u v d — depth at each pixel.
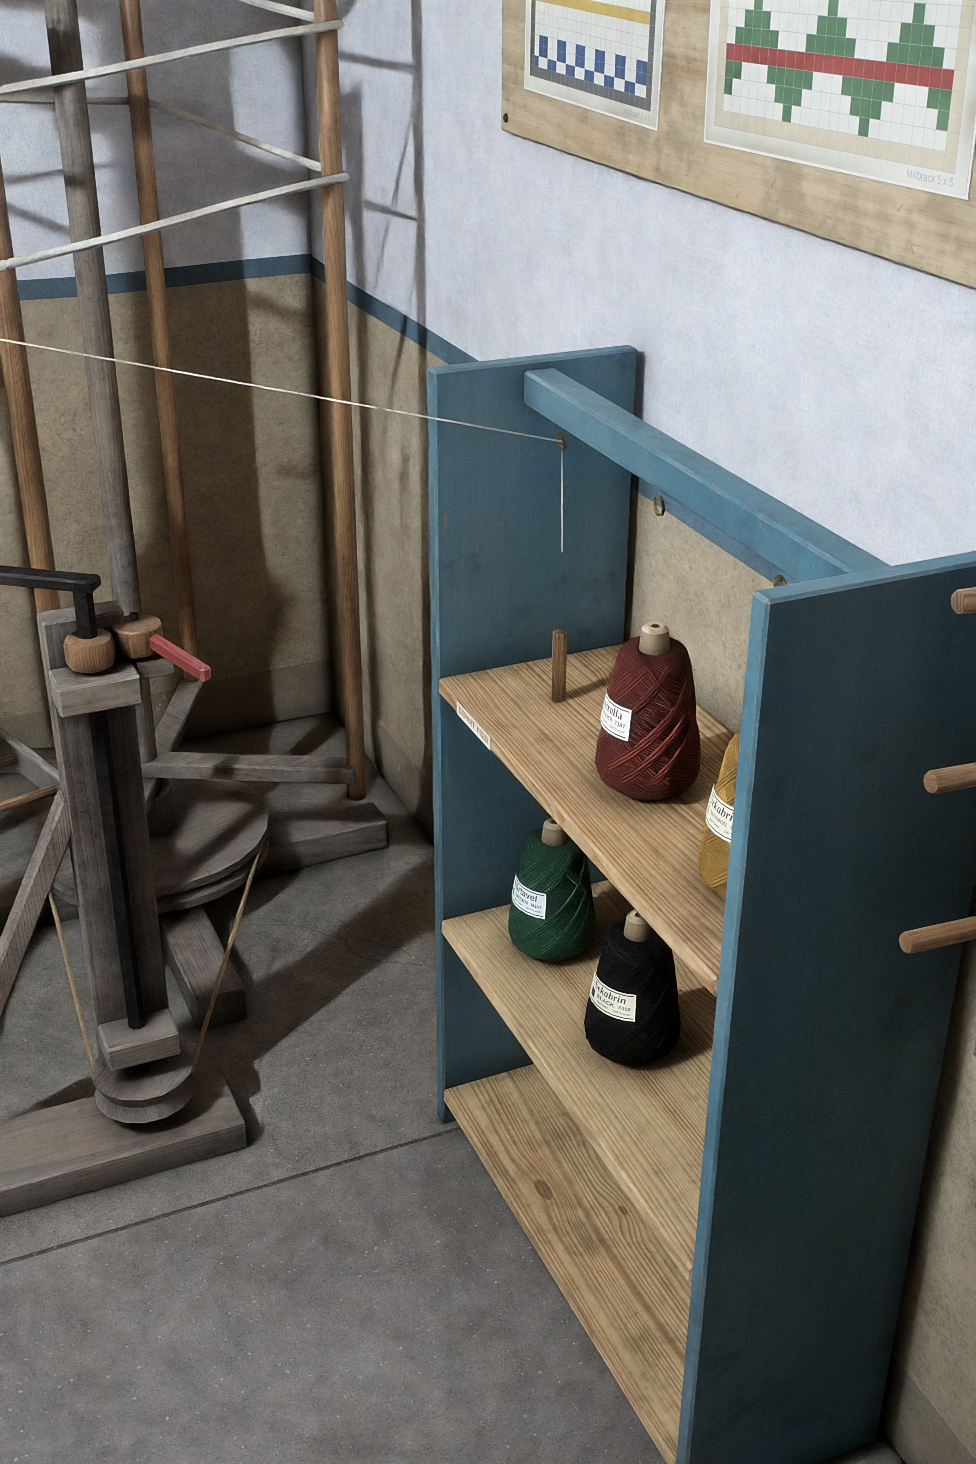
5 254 1.973
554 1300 2.044
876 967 1.492
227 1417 1.888
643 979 1.828
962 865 1.478
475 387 1.832
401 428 2.733
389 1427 1.877
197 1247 2.119
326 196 2.266
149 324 2.939
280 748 3.312
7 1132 2.237
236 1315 2.021
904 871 1.450
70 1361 1.957
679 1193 1.712
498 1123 2.229
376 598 3.034
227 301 2.979
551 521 1.951
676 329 1.832
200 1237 2.135
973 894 1.525
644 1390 1.840
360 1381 1.934
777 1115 1.529
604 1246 2.031
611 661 2.025
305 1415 1.891
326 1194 2.205
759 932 1.408
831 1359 1.750
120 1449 1.849
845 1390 1.788
